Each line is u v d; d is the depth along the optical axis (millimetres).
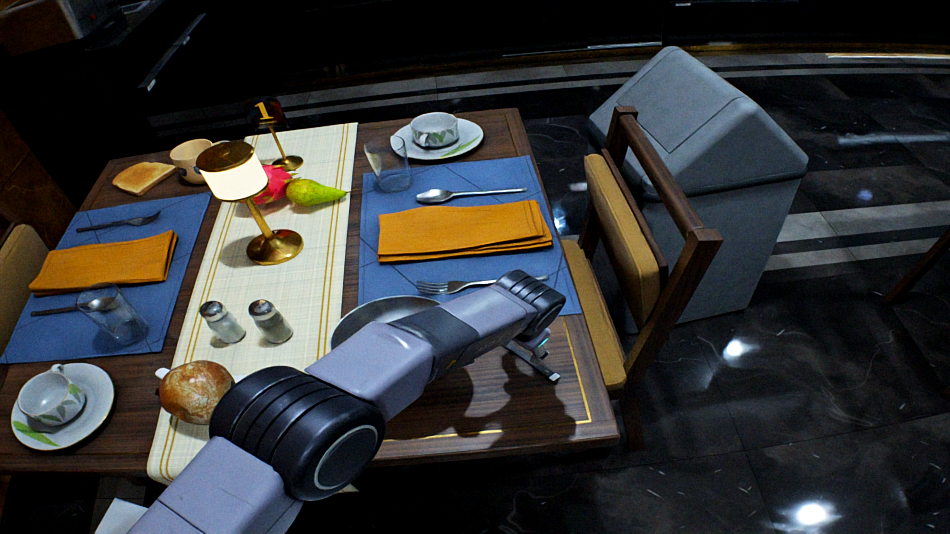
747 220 1380
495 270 948
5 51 1536
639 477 1392
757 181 1263
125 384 835
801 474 1347
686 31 2881
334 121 2742
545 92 2785
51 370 793
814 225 1985
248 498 322
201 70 2100
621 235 947
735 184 1258
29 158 1696
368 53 2870
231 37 2436
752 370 1586
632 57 3016
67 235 1116
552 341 841
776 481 1343
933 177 2138
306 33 2741
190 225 1099
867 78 2755
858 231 1947
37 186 1731
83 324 930
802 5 2757
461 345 455
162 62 1751
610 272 1662
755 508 1299
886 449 1362
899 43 2949
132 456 744
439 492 1406
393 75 3043
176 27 1898
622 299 1629
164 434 766
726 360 1619
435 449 731
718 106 1144
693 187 1246
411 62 2937
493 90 2837
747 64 2901
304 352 858
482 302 522
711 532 1269
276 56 2828
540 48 2925
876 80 2738
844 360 1576
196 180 1181
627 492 1367
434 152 1193
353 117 2753
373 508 1385
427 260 977
